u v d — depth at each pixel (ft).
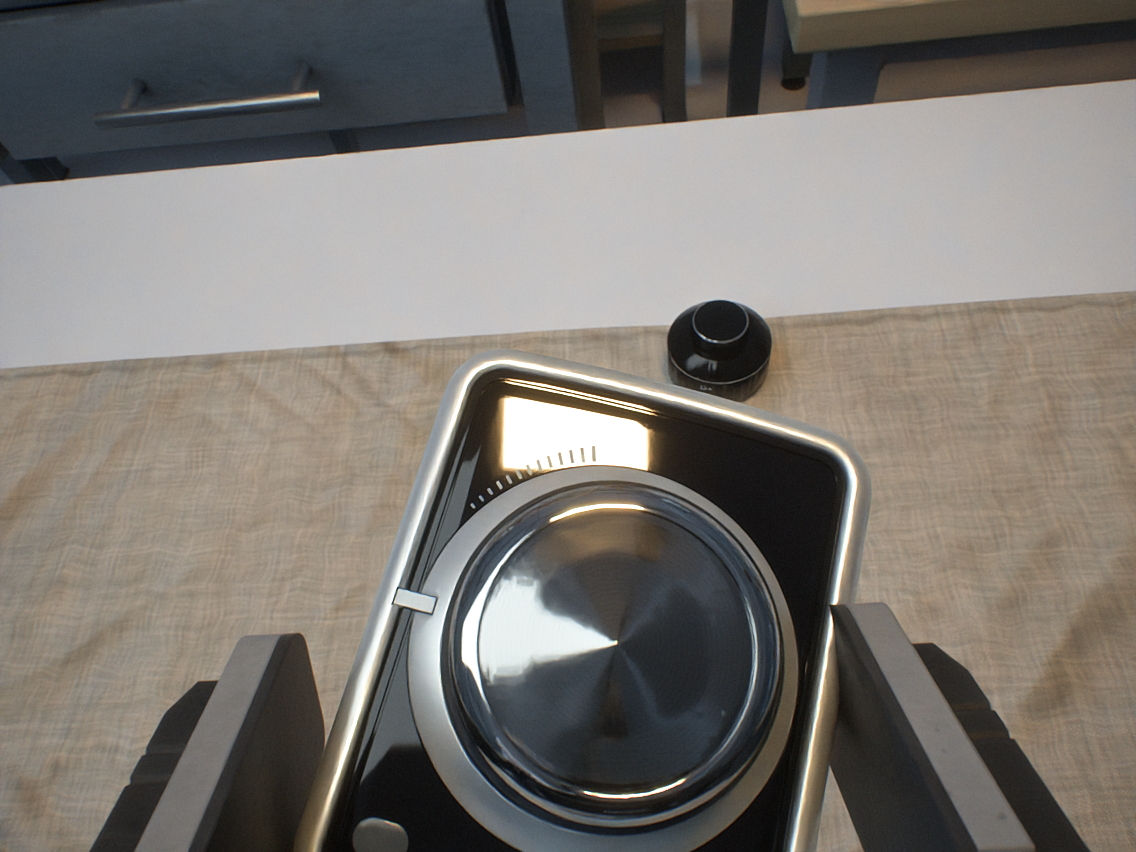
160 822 0.258
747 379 1.279
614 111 5.622
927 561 1.159
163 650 1.228
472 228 1.615
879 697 0.292
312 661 1.191
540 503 0.284
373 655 0.334
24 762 1.164
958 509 1.193
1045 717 1.037
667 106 5.331
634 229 1.562
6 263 1.727
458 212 1.643
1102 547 1.140
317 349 1.497
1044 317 1.346
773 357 1.369
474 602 0.270
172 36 1.910
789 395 1.327
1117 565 1.125
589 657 0.265
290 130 2.131
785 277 1.458
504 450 0.363
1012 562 1.144
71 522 1.366
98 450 1.437
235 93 2.039
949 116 1.618
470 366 0.374
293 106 1.899
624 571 0.274
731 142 1.654
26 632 1.270
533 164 1.690
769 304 1.431
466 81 2.003
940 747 0.270
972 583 1.136
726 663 0.265
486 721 0.259
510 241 1.585
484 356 0.376
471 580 0.275
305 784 0.342
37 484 1.415
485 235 1.601
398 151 1.763
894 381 1.317
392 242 1.622
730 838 0.317
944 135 1.593
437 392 1.414
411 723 0.328
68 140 2.166
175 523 1.341
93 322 1.606
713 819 0.314
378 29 1.890
